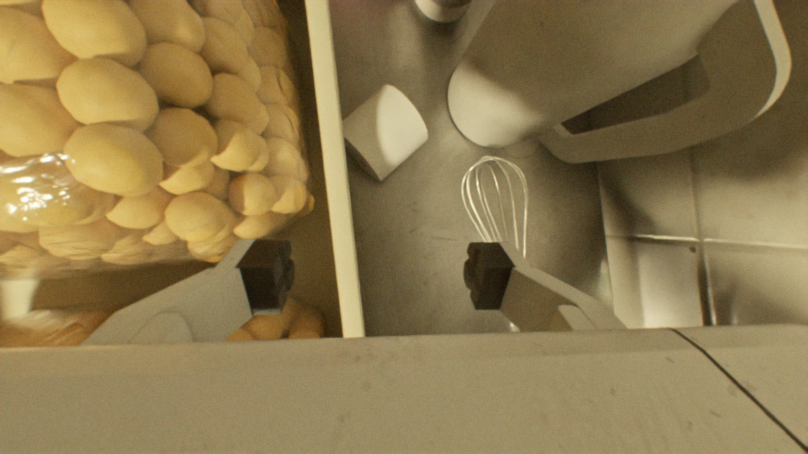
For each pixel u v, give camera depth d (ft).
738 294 0.839
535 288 0.262
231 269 0.245
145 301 0.203
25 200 0.336
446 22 1.050
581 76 0.550
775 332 0.189
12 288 0.841
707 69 0.485
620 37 0.460
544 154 1.134
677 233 0.977
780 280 0.747
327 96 0.647
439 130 1.061
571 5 0.464
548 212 1.144
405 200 1.047
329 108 0.648
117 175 0.358
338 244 0.660
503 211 1.112
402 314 1.056
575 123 1.153
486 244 0.315
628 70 0.504
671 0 0.411
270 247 0.279
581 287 1.178
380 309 1.042
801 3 0.643
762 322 0.796
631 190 1.118
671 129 0.580
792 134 0.687
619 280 1.239
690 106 0.532
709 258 0.896
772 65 0.419
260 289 0.263
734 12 0.426
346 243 0.663
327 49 0.644
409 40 1.033
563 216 1.155
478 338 0.167
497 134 0.921
